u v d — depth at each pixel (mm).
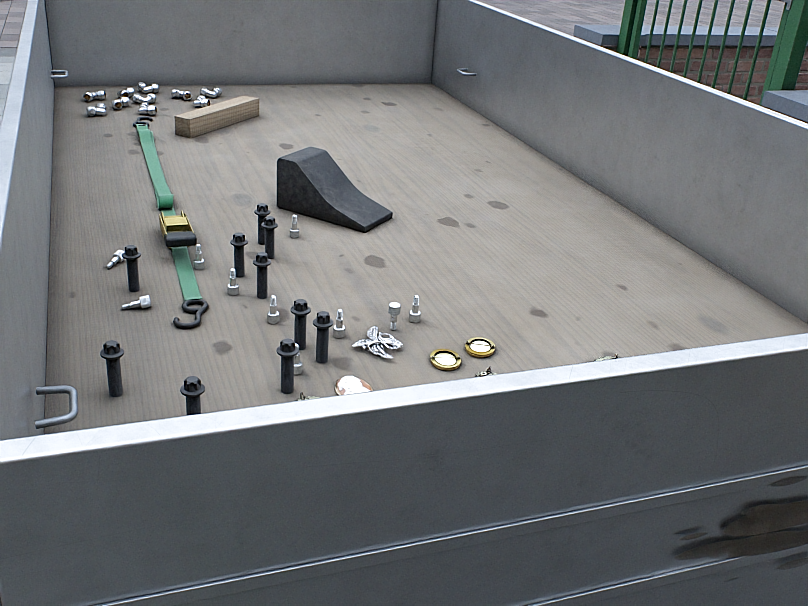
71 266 1330
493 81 2266
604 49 1789
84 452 483
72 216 1510
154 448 497
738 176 1438
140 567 532
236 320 1210
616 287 1398
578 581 685
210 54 2416
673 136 1588
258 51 2456
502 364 1151
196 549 541
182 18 2348
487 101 2311
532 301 1330
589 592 693
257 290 1273
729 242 1473
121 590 535
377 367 1122
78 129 1979
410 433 557
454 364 1130
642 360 616
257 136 2026
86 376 1056
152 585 542
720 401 645
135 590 539
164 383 1054
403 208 1659
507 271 1425
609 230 1628
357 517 574
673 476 666
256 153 1908
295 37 2473
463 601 649
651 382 611
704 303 1366
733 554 740
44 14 2130
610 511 655
